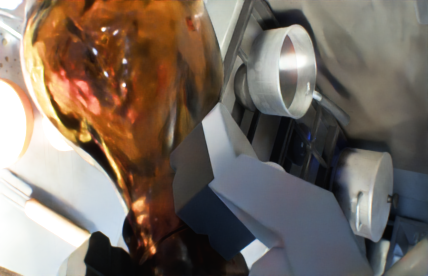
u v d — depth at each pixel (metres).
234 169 0.052
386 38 0.683
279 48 0.672
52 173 0.495
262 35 0.743
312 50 0.768
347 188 1.024
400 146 1.031
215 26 0.775
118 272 0.078
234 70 1.087
